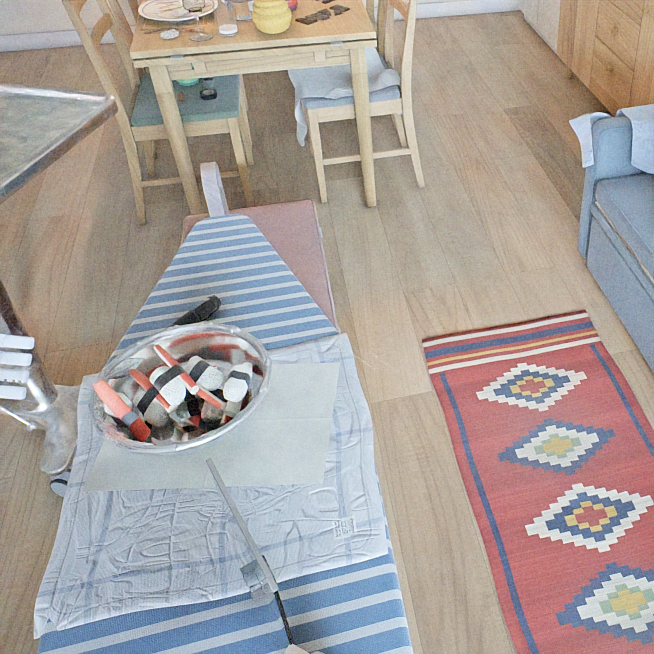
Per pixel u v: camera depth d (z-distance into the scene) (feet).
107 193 10.036
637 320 7.502
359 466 3.116
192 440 2.955
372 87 9.391
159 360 3.450
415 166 10.104
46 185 10.160
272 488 3.023
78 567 2.734
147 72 10.039
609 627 5.506
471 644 5.403
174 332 3.466
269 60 8.267
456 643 5.407
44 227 9.382
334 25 8.488
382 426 6.978
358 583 2.713
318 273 6.724
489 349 7.800
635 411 7.170
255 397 3.144
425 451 6.761
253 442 3.200
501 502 6.333
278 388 3.449
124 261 8.871
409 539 6.058
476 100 12.566
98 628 2.563
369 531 2.877
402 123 10.996
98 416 3.039
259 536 2.851
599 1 11.114
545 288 8.647
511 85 13.076
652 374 7.591
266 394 3.418
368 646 2.535
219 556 2.782
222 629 2.570
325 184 10.342
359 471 3.096
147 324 3.778
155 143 10.680
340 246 9.205
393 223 9.626
